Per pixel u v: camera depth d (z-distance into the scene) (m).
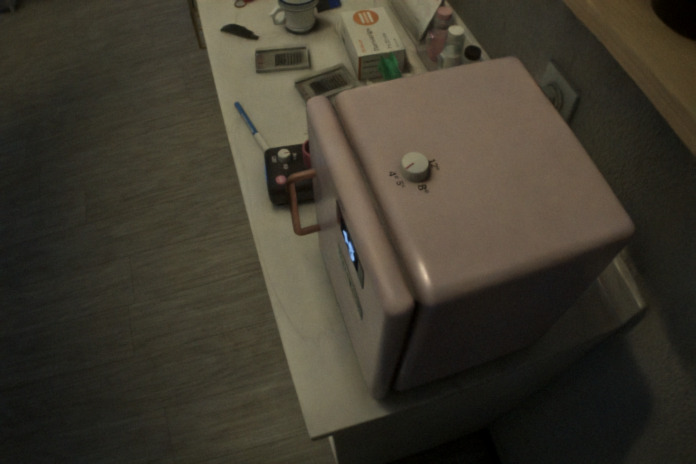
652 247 0.639
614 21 0.379
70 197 1.957
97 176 2.009
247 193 0.854
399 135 0.491
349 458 0.997
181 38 2.452
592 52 0.653
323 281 0.768
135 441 1.471
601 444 0.871
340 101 0.521
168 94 2.243
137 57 2.389
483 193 0.454
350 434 0.714
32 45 2.496
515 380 0.791
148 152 2.068
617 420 0.805
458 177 0.464
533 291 0.465
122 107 2.211
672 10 0.365
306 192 0.814
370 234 0.435
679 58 0.357
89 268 1.789
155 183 1.983
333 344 0.717
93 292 1.739
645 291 0.673
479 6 0.913
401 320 0.410
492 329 0.534
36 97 2.275
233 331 1.663
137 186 1.978
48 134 2.143
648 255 0.651
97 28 2.536
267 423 1.506
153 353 1.623
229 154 2.051
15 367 1.587
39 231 1.875
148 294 1.735
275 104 0.959
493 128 0.495
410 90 0.523
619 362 0.771
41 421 1.493
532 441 1.191
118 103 2.225
